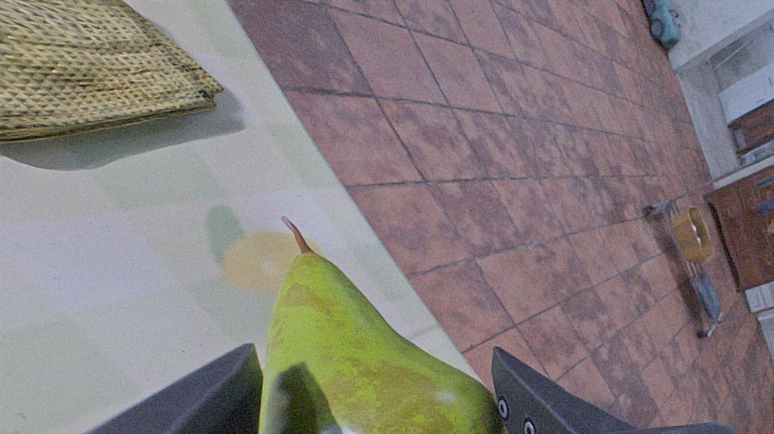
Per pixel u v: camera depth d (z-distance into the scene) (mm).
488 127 1183
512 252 1204
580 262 1526
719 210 3190
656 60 2721
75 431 120
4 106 108
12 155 112
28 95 113
